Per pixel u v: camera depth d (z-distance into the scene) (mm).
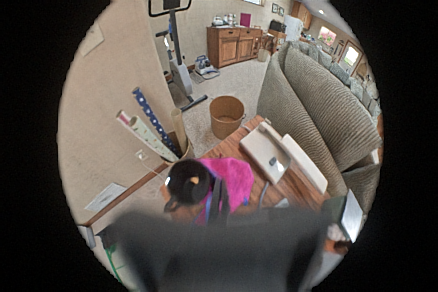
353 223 80
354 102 193
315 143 365
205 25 1487
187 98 1445
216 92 1594
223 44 1627
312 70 369
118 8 118
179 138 621
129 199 789
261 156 274
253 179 251
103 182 497
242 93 1590
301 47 971
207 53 1986
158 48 1312
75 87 148
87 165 338
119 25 169
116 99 349
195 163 200
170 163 592
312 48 932
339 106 249
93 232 447
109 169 503
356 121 183
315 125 409
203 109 1402
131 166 659
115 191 636
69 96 135
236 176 255
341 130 250
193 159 186
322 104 331
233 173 261
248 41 1869
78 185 296
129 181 725
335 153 301
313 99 381
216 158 282
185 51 1669
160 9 857
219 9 1343
